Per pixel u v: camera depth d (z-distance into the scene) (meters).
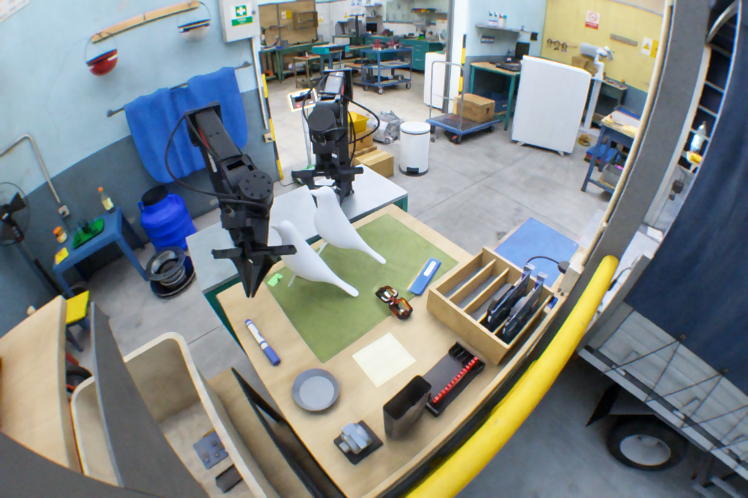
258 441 0.584
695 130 1.543
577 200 2.495
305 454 0.969
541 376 0.342
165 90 1.544
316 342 0.622
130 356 0.474
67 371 0.891
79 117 1.230
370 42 6.895
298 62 6.772
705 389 0.827
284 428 1.048
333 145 0.624
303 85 5.855
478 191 2.562
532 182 2.710
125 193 1.749
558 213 2.333
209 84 1.738
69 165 1.308
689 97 0.280
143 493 0.090
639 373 1.167
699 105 1.412
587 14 3.573
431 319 0.671
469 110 3.425
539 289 0.598
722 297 0.711
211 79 1.727
